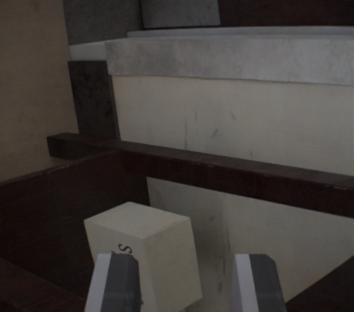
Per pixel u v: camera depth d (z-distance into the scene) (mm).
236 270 127
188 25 960
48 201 751
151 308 767
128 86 878
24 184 720
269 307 112
